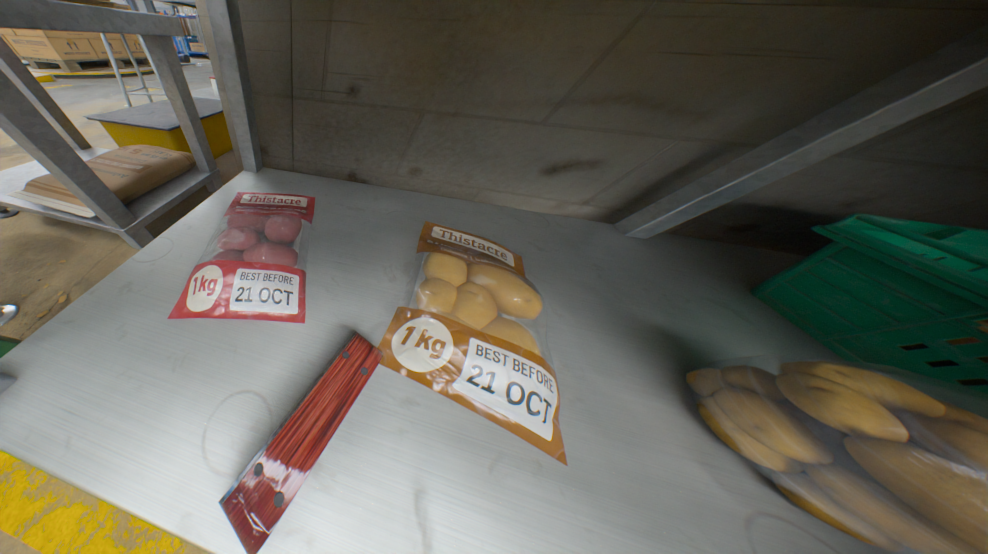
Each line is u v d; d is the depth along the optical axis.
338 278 0.374
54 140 0.348
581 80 0.394
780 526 0.193
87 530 0.265
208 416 0.231
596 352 0.300
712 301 0.374
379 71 0.460
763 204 0.465
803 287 0.344
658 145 0.435
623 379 0.276
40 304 0.477
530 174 0.540
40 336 0.282
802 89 0.340
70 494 0.285
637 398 0.261
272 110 0.585
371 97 0.501
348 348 0.256
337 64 0.470
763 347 0.316
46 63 2.616
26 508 0.275
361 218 0.506
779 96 0.351
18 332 0.432
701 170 0.448
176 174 0.666
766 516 0.197
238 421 0.229
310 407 0.214
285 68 0.501
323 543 0.176
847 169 0.393
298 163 0.697
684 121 0.400
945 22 0.274
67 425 0.221
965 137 0.335
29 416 0.224
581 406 0.252
